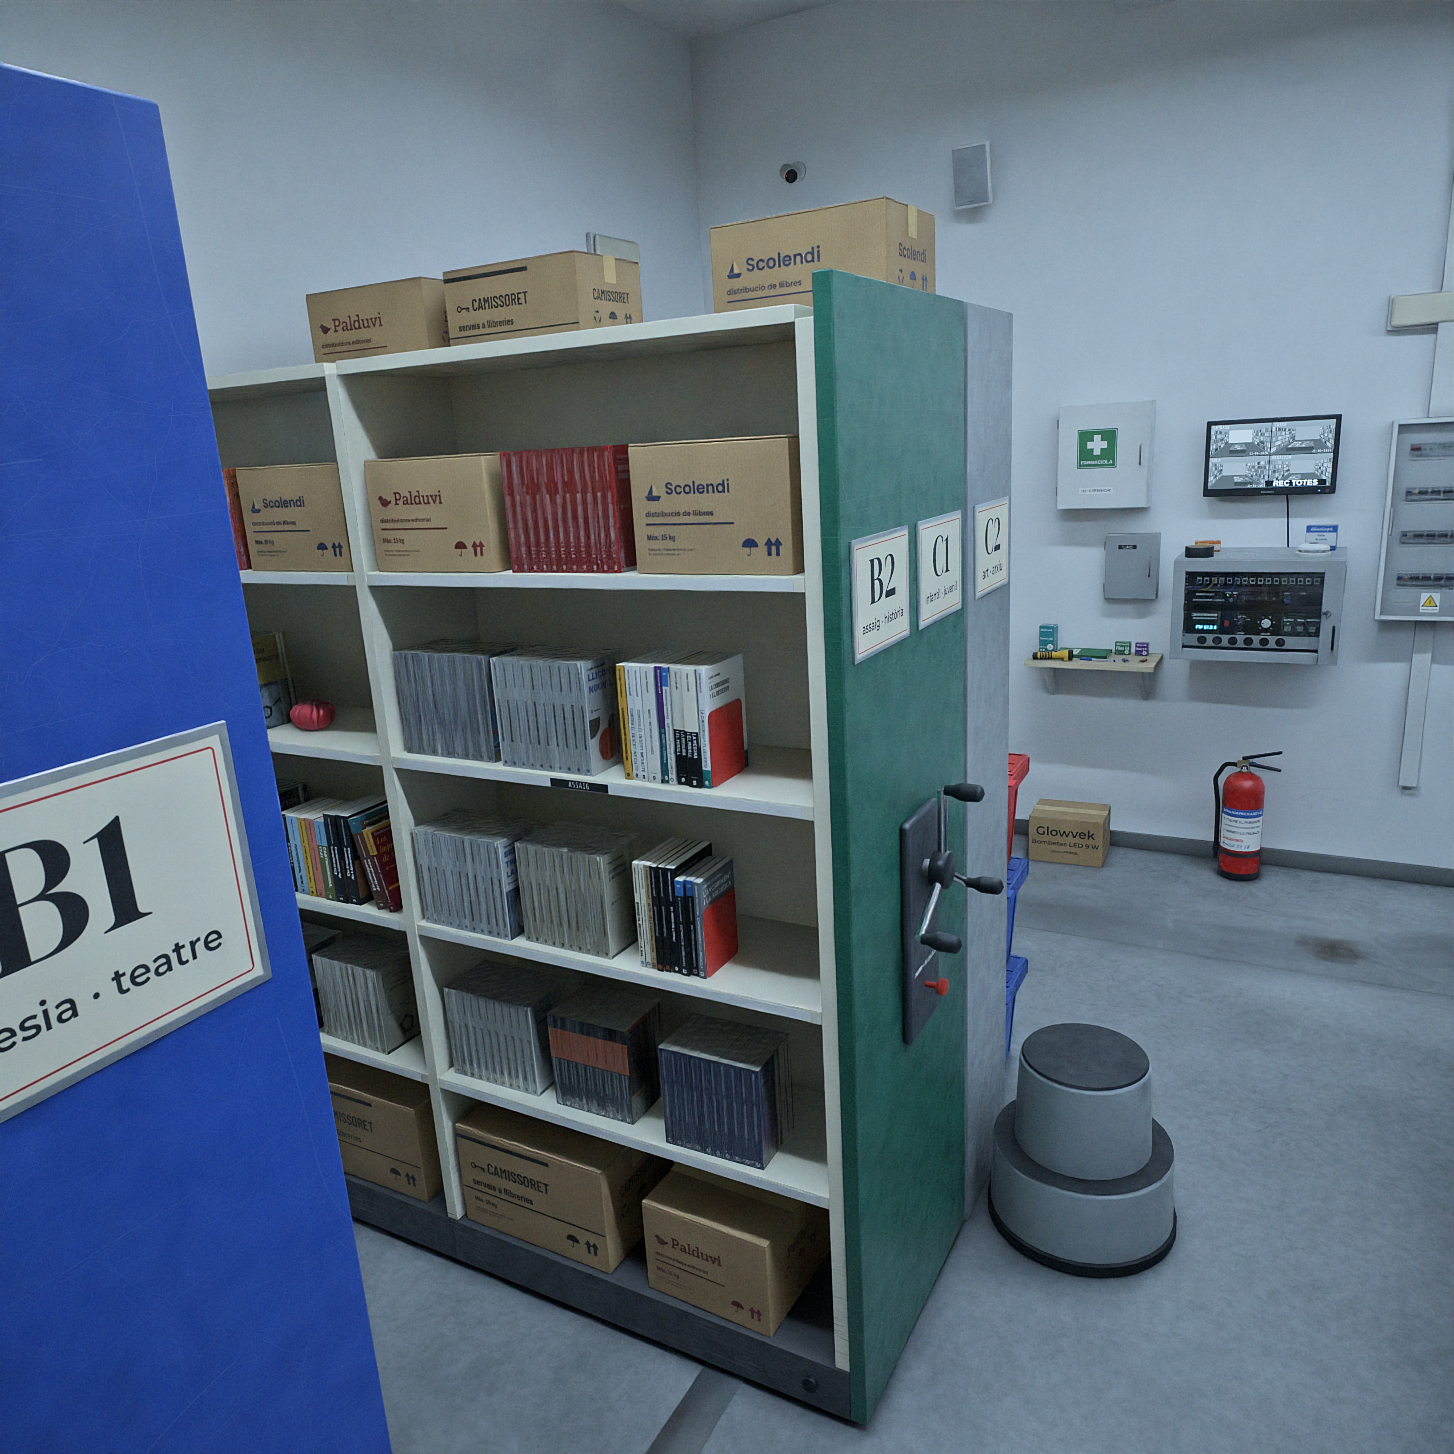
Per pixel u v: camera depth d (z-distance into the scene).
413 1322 2.383
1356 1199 2.574
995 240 4.379
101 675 0.657
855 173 4.577
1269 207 3.906
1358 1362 2.139
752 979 1.982
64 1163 0.661
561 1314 2.379
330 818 2.382
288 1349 0.823
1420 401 3.837
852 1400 2.040
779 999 1.906
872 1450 2.018
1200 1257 2.428
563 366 2.125
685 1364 2.231
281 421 2.537
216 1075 0.749
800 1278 2.212
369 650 2.160
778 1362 2.109
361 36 3.249
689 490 1.731
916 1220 2.217
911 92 4.389
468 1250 2.501
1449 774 4.087
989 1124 2.695
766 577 1.693
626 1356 2.260
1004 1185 2.500
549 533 1.894
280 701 2.517
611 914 2.075
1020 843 4.855
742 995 1.929
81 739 0.650
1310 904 4.095
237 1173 0.770
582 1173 2.267
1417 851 4.205
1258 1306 2.287
